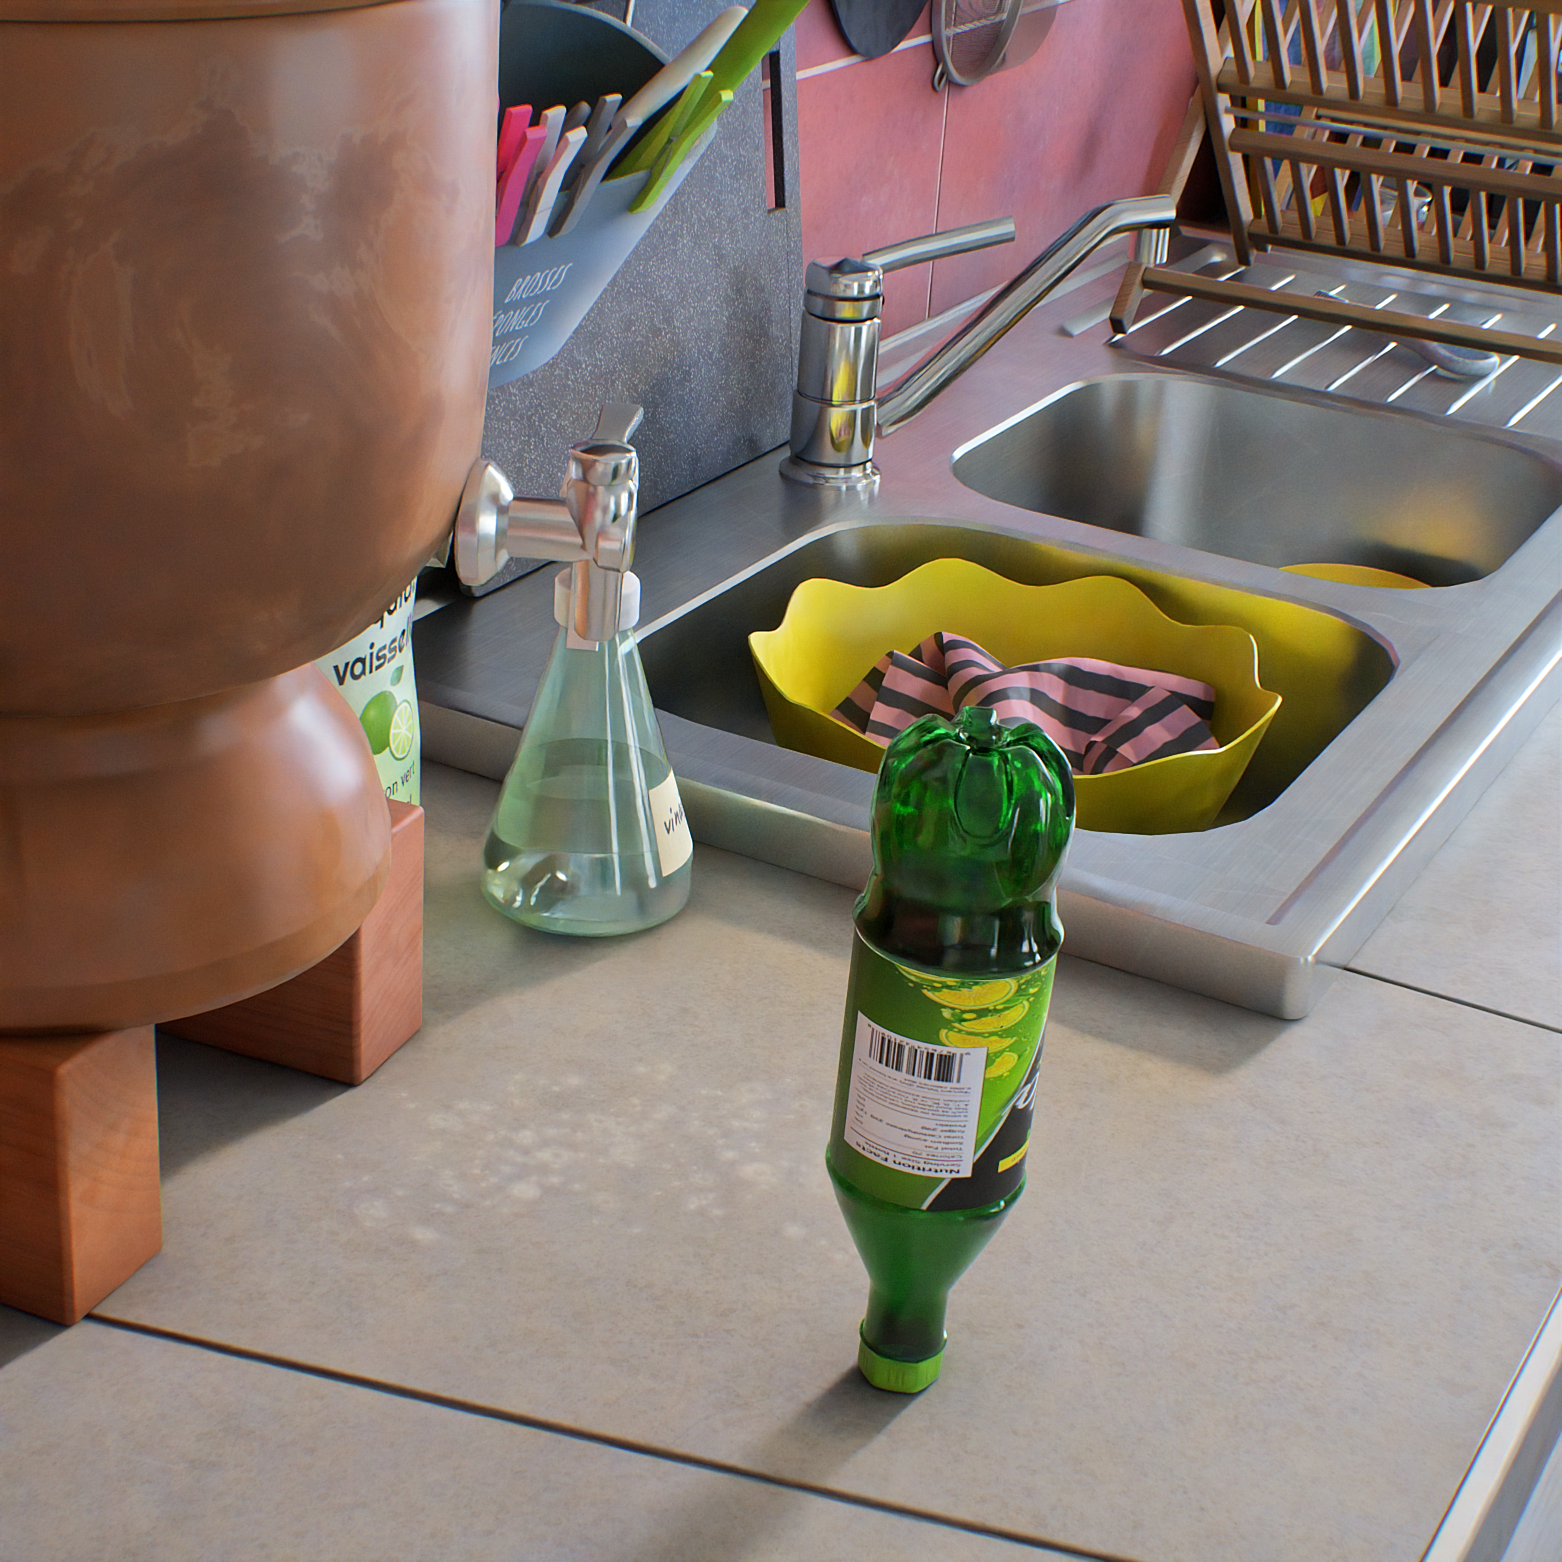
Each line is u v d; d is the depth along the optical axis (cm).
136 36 72.6
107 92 72.8
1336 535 189.2
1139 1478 86.9
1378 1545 84.8
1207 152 238.0
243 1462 84.8
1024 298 166.6
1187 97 230.2
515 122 112.6
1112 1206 100.8
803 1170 101.6
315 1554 81.3
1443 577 186.5
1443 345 200.5
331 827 92.6
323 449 80.7
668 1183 100.3
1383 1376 92.6
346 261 79.0
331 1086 104.8
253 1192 98.0
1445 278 219.4
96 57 72.3
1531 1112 108.8
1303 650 153.0
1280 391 188.7
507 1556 81.8
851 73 175.3
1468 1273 98.4
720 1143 102.9
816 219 176.3
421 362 83.2
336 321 79.5
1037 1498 85.7
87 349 75.4
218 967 89.1
